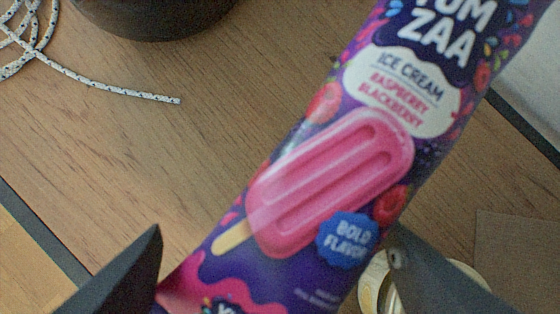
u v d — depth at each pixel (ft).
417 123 0.305
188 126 0.917
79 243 0.849
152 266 0.340
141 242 0.330
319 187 0.306
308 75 0.967
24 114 0.887
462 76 0.306
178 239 0.870
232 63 0.955
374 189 0.300
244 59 0.960
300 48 0.978
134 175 0.886
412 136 0.305
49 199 0.860
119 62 0.929
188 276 0.328
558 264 0.936
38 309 3.352
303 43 0.981
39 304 3.360
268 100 0.947
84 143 0.888
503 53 0.319
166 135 0.909
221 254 0.316
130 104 0.914
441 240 0.924
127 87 0.920
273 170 0.321
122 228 0.863
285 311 0.301
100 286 0.274
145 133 0.905
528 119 1.076
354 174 0.303
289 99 0.952
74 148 0.884
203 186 0.896
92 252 0.848
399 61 0.301
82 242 0.850
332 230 0.299
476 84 0.313
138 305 0.313
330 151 0.309
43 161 0.873
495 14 0.307
